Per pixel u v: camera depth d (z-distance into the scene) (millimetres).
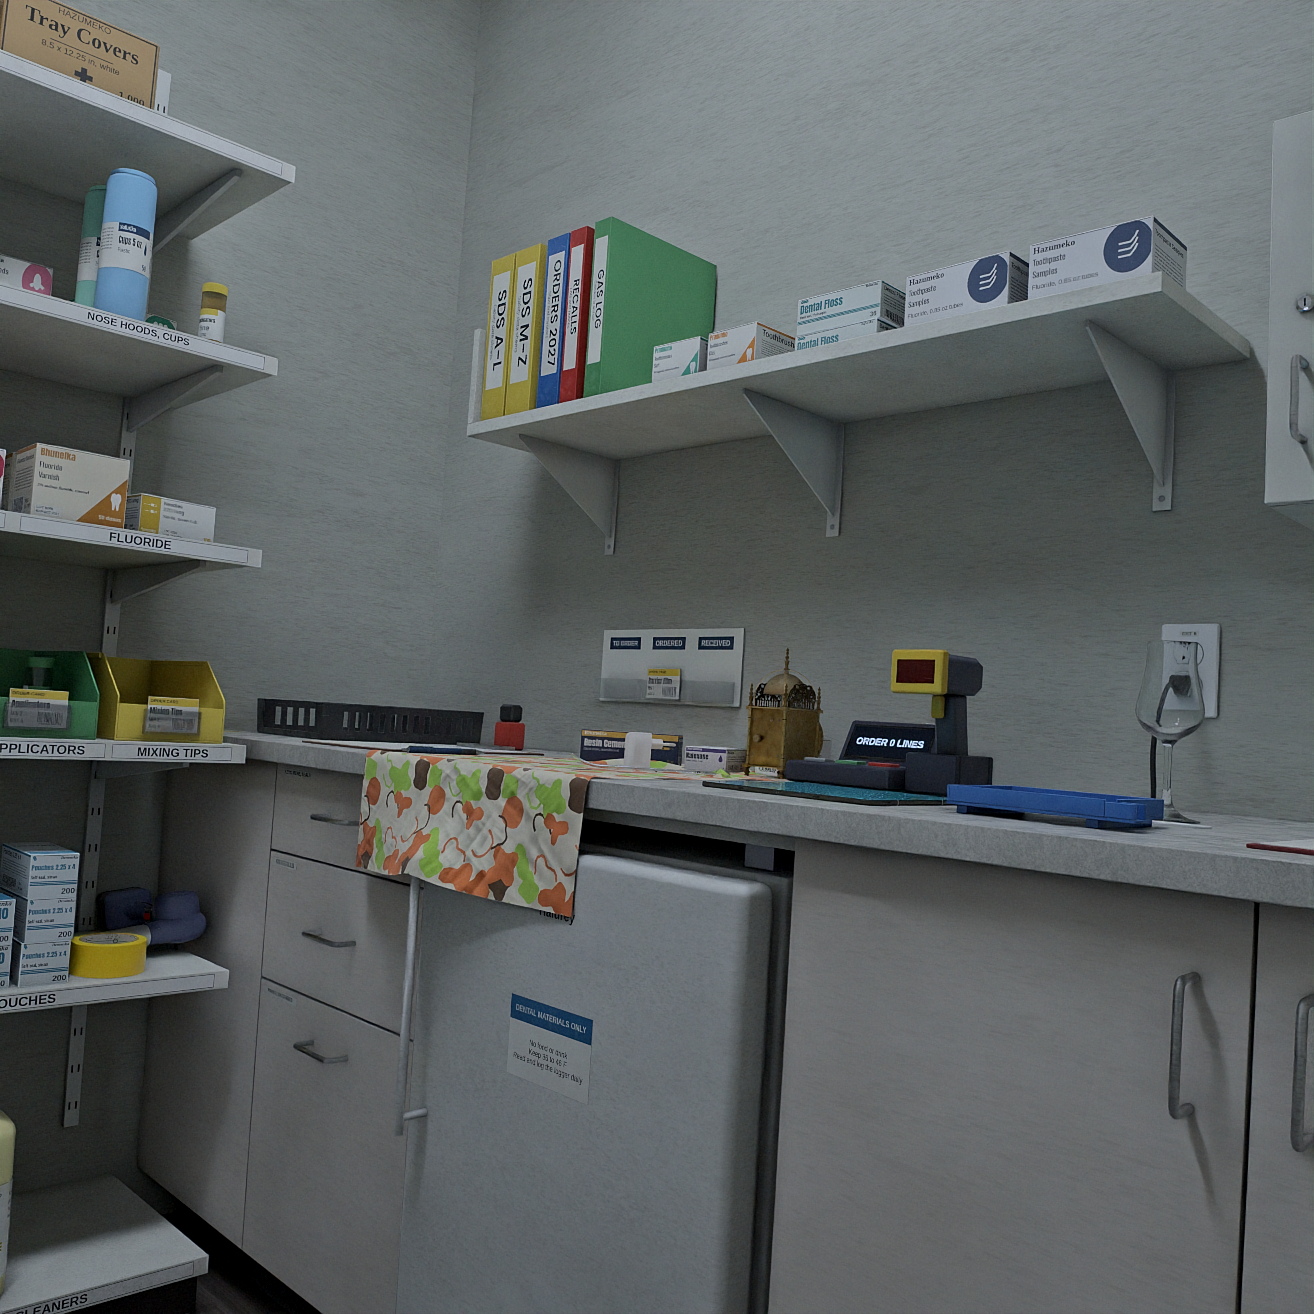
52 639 2019
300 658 2352
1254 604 1387
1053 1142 929
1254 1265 818
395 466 2507
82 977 1716
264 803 1885
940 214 1743
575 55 2394
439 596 2568
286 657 2331
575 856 1301
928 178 1763
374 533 2472
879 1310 1026
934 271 1512
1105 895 918
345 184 2417
